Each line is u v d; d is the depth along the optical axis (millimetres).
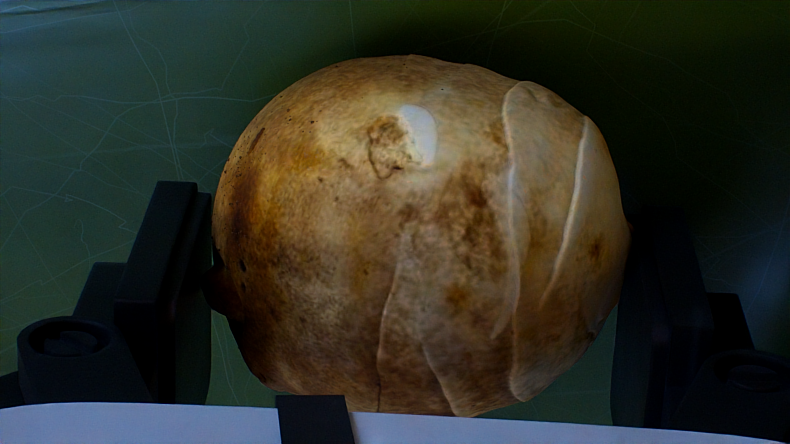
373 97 240
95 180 289
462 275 234
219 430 189
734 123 264
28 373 214
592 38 261
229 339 299
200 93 277
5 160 290
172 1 270
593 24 260
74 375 214
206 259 261
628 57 262
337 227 235
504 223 234
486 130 237
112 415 192
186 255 242
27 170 290
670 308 231
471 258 234
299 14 268
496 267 234
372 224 233
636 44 260
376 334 238
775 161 266
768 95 261
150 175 286
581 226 239
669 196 272
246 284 244
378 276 234
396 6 264
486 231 233
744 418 212
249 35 271
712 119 264
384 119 238
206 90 277
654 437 193
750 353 226
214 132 280
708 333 226
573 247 238
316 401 196
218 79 276
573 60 263
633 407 244
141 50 275
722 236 273
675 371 229
